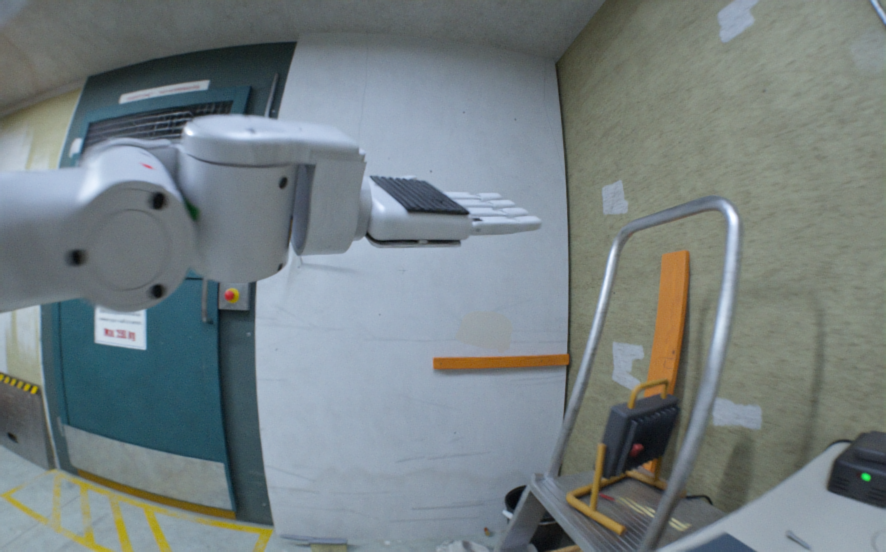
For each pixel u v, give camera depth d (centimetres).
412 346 134.5
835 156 39.1
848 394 36.0
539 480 62.2
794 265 51.4
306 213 26.8
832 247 42.2
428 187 30.7
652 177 97.7
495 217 31.6
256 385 126.8
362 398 129.5
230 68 129.6
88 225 10.6
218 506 114.6
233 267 19.3
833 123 37.9
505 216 33.6
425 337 135.7
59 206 9.3
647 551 33.2
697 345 79.0
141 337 114.0
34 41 59.9
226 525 113.0
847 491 20.4
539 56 154.2
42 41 63.9
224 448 118.3
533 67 152.9
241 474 121.9
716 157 71.7
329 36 134.1
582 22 124.9
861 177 34.0
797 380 48.5
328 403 126.8
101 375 107.2
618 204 116.3
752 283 62.7
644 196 102.1
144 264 14.1
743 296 65.2
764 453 52.8
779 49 45.6
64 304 103.5
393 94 138.6
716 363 36.3
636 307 106.0
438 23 133.0
